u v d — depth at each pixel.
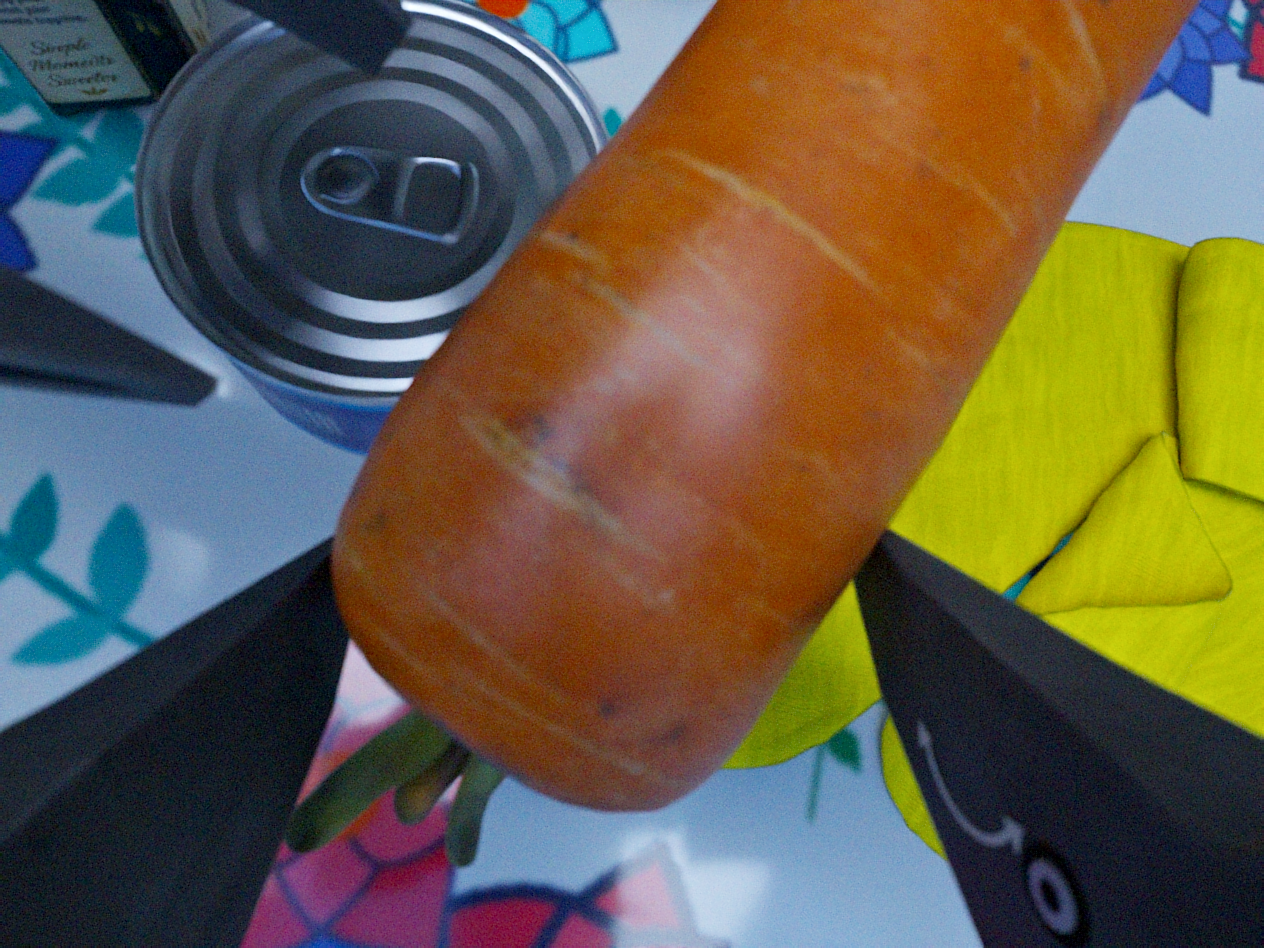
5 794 0.057
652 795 0.084
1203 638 0.167
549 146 0.153
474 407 0.078
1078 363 0.197
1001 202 0.080
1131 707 0.064
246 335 0.136
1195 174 0.220
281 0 0.082
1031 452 0.189
